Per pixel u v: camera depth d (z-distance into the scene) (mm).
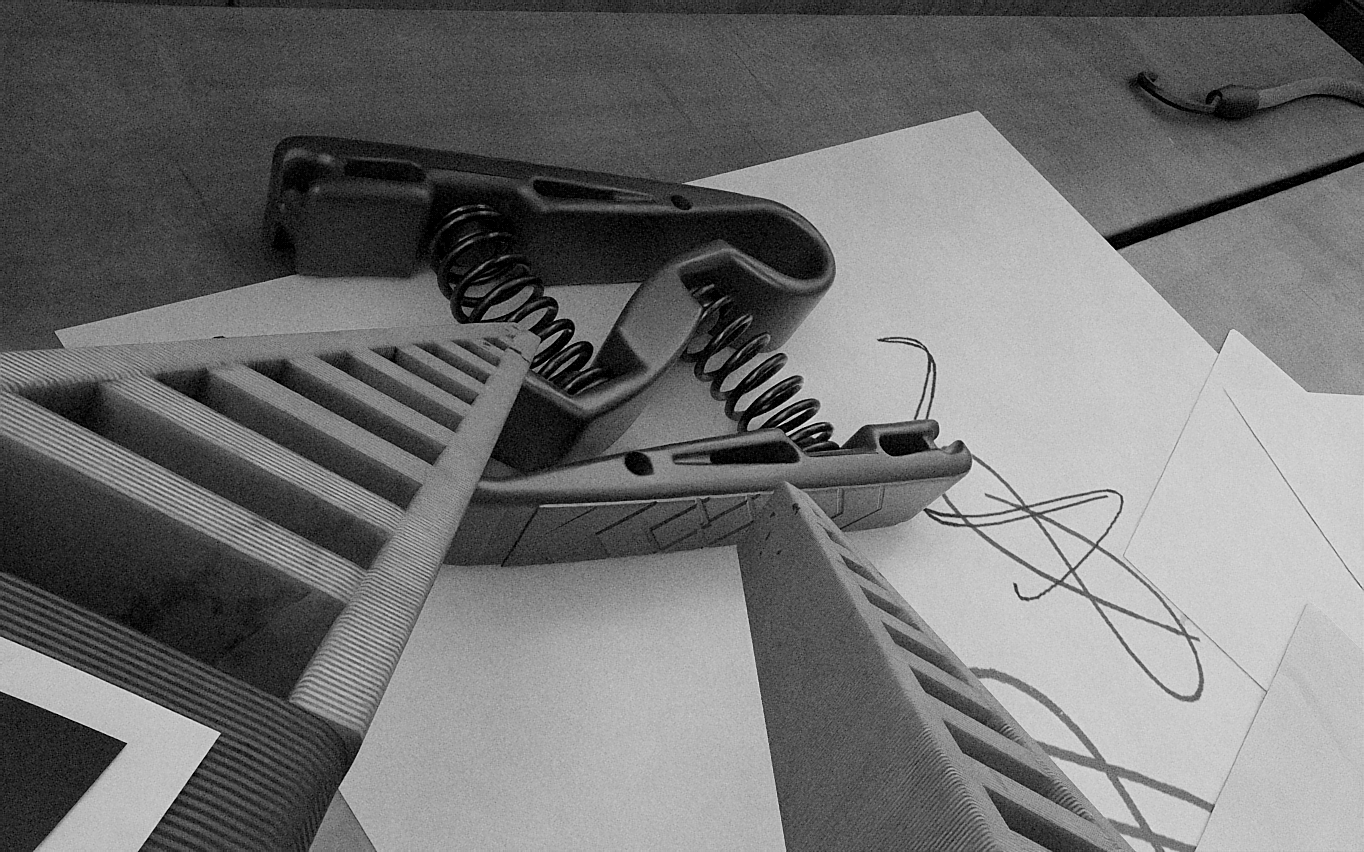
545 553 150
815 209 253
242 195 172
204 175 171
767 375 192
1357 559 270
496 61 229
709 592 167
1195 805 190
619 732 145
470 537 140
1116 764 187
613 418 157
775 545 115
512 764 135
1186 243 351
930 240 271
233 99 184
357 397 63
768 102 275
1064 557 216
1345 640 244
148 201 163
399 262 171
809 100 287
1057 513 224
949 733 70
